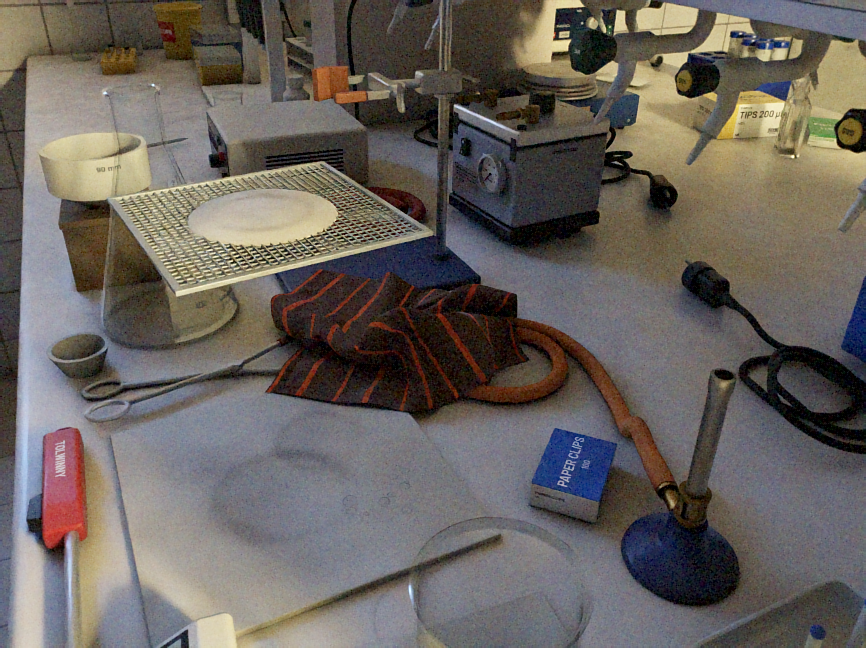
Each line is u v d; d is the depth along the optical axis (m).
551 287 0.857
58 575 0.493
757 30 0.843
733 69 0.625
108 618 0.465
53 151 0.819
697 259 0.928
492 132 0.913
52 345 0.689
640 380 0.697
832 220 1.044
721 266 0.912
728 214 1.058
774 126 1.383
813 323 0.795
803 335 0.773
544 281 0.870
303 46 1.747
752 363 0.717
